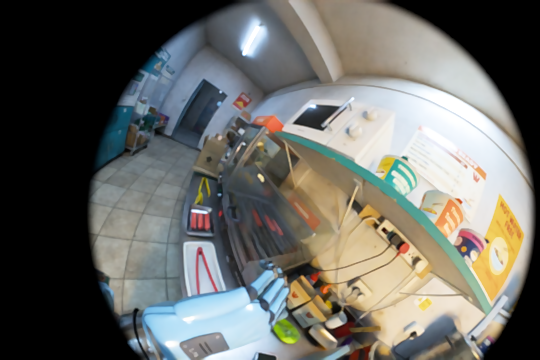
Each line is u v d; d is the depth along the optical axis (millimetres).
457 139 234
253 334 62
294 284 374
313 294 384
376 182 202
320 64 617
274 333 241
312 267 548
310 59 577
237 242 325
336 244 565
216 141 811
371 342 310
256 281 97
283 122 1080
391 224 308
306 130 347
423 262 215
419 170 387
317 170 622
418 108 368
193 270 219
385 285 400
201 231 349
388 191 188
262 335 70
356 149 243
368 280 448
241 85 1624
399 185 217
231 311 59
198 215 370
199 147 2121
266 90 2059
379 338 316
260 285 95
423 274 234
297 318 334
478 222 172
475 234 85
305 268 596
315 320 300
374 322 366
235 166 475
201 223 352
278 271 161
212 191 589
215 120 1946
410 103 397
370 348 194
